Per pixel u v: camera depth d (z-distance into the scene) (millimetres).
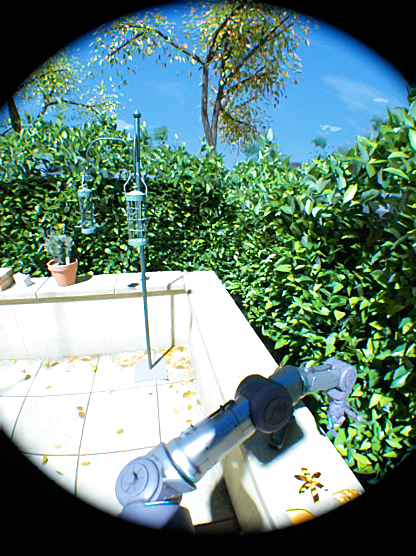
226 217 2108
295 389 420
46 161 1580
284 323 1326
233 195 1757
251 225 1574
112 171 1587
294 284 1114
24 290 1392
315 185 906
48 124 1585
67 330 1552
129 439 1103
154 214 1979
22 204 1607
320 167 1075
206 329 1143
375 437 652
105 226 1855
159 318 1709
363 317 739
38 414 1150
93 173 1642
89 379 1448
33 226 1639
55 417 1155
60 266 1405
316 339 908
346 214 858
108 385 1419
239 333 1126
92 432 1111
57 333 1540
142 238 1045
